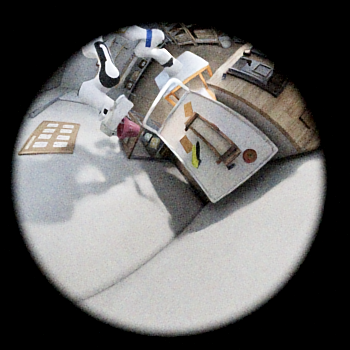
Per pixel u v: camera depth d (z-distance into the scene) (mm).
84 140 625
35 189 187
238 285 63
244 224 213
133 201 608
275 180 239
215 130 359
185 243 390
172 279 167
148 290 145
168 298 101
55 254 136
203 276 130
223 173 428
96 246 291
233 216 320
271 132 251
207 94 763
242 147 349
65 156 420
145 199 687
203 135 413
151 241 485
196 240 351
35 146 232
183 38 656
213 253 194
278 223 104
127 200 583
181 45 958
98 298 109
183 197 1021
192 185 1378
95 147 674
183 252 307
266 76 115
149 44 206
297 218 65
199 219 685
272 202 173
